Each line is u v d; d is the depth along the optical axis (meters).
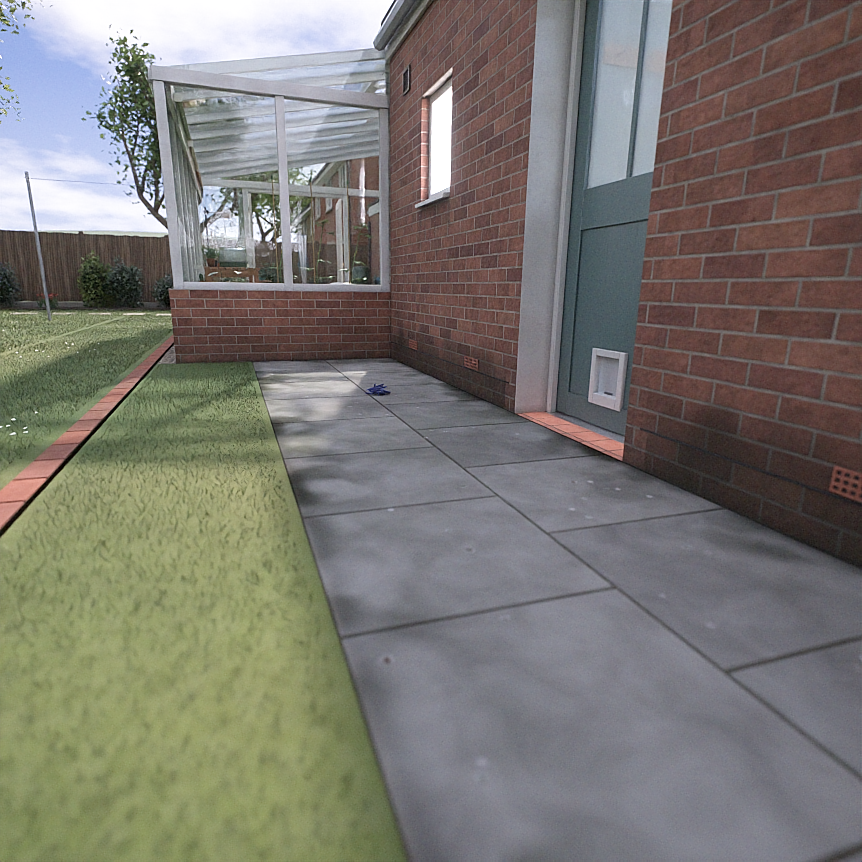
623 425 2.525
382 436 2.512
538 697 0.921
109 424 2.655
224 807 0.724
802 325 1.470
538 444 2.418
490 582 1.277
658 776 0.777
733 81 1.616
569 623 1.126
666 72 1.850
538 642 1.064
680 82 1.798
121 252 14.422
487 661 1.007
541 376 3.017
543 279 2.883
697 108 1.741
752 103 1.564
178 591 1.227
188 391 3.400
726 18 1.626
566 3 2.585
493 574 1.313
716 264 1.712
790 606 1.200
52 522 1.572
